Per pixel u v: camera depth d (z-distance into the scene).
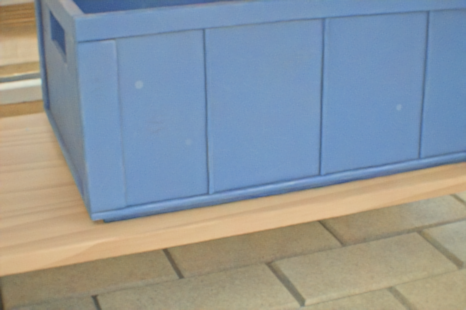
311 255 0.905
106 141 0.591
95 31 0.559
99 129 0.586
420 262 0.886
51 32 0.747
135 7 0.857
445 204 1.026
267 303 0.812
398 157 0.700
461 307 0.797
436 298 0.814
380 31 0.647
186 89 0.605
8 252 0.584
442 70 0.684
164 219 0.636
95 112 0.580
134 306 0.808
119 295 0.828
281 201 0.666
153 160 0.616
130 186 0.617
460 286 0.835
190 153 0.626
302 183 0.667
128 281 0.854
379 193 0.681
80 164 0.661
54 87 0.775
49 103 0.841
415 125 0.694
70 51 0.627
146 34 0.574
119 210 0.616
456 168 0.727
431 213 1.002
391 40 0.654
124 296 0.826
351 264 0.885
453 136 0.714
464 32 0.678
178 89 0.603
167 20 0.575
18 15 1.238
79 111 0.587
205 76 0.605
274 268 0.888
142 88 0.592
